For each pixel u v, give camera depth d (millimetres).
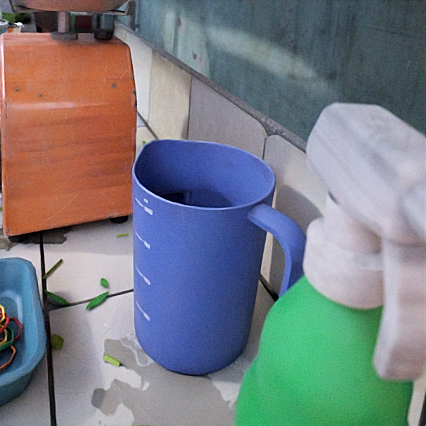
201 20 2123
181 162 386
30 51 443
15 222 432
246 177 370
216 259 287
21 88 425
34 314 318
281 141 385
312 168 193
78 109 443
